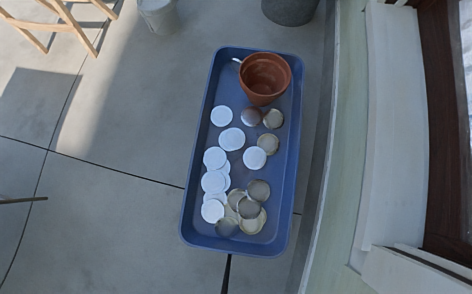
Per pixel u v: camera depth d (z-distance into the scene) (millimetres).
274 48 1200
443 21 433
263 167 812
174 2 1040
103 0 1342
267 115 836
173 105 1133
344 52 867
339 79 879
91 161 1077
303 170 1048
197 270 956
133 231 998
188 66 1183
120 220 1010
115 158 1078
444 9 437
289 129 839
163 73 1178
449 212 347
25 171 1072
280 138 834
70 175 1062
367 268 404
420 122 455
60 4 853
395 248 398
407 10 536
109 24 1282
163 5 994
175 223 1005
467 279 246
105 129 1114
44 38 1286
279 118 838
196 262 964
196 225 771
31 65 1237
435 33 452
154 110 1130
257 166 799
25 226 1006
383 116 483
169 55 1203
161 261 966
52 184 1053
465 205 327
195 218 776
